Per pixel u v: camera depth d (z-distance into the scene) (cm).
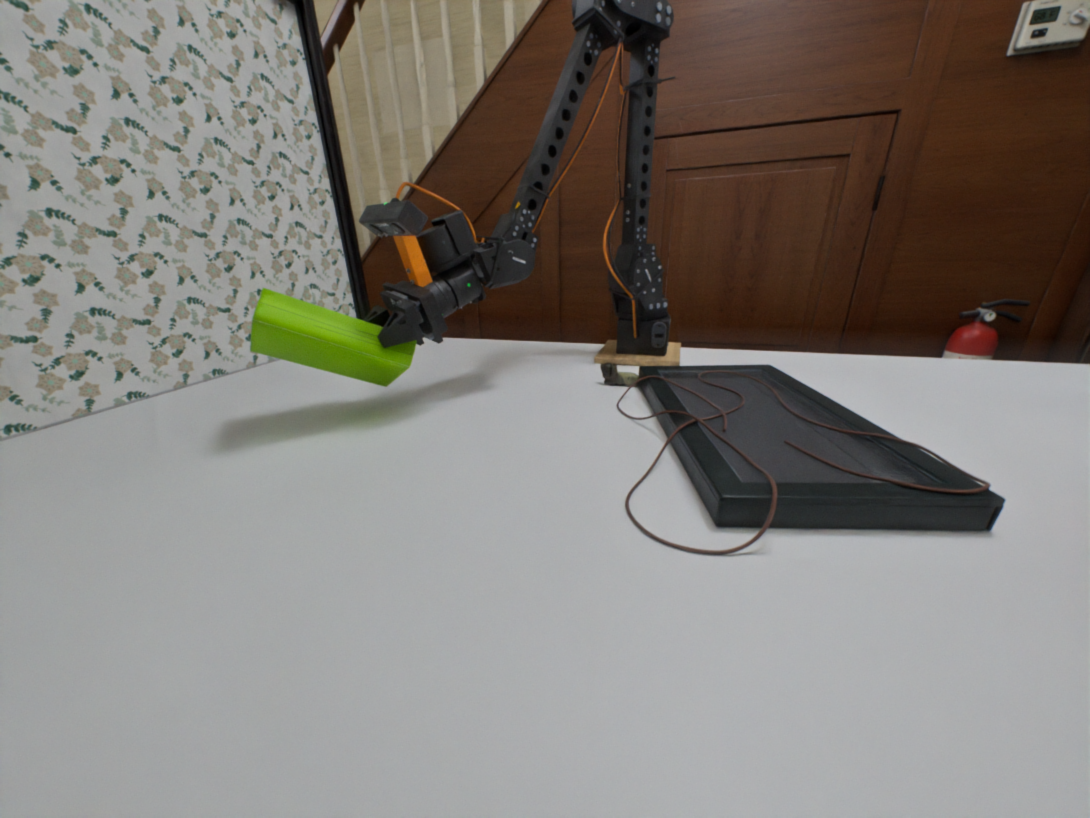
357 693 21.5
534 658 23.0
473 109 143.3
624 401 60.0
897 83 109.5
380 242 173.1
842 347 136.0
